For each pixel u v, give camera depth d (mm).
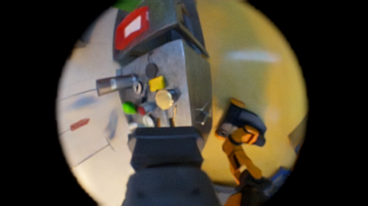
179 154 89
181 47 310
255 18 458
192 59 439
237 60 867
